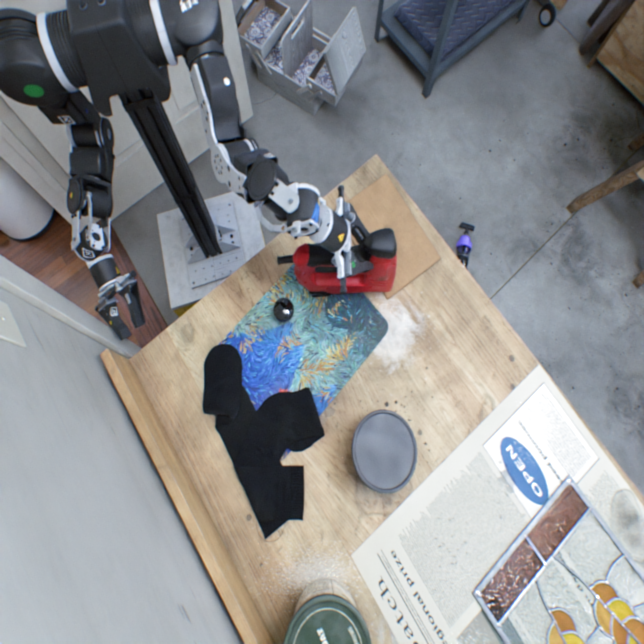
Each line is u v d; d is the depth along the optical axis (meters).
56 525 0.419
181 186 1.009
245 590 0.736
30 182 1.555
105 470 0.578
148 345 0.871
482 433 0.832
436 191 1.981
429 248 0.939
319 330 0.884
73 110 0.772
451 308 0.905
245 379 0.853
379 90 2.138
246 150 0.731
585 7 2.322
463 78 2.170
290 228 0.621
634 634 0.738
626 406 1.718
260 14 2.080
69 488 0.475
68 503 0.457
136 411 0.745
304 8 1.879
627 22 1.949
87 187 0.865
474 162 2.030
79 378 0.668
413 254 0.934
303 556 0.768
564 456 0.823
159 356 0.865
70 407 0.585
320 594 0.625
